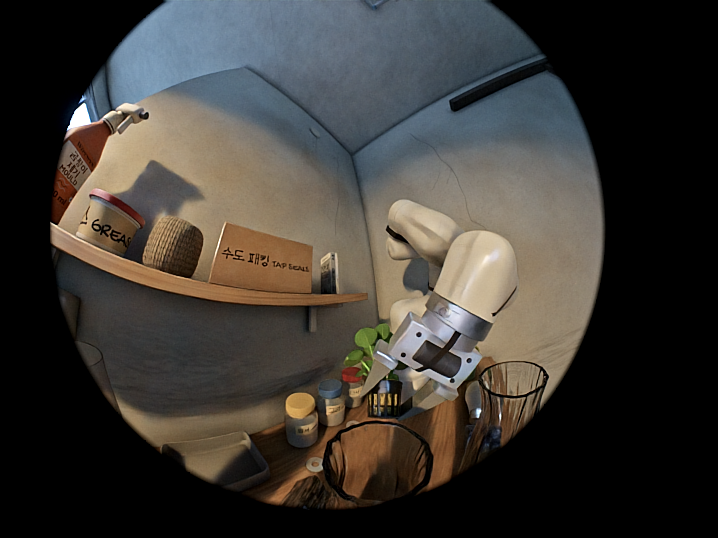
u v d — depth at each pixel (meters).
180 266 0.108
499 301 0.060
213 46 0.280
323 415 0.147
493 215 0.330
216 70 0.416
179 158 0.190
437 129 0.593
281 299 0.158
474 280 0.078
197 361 0.116
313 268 0.387
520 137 0.227
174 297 0.134
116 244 0.056
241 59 0.410
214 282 0.124
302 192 0.468
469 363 0.064
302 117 0.711
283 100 0.622
